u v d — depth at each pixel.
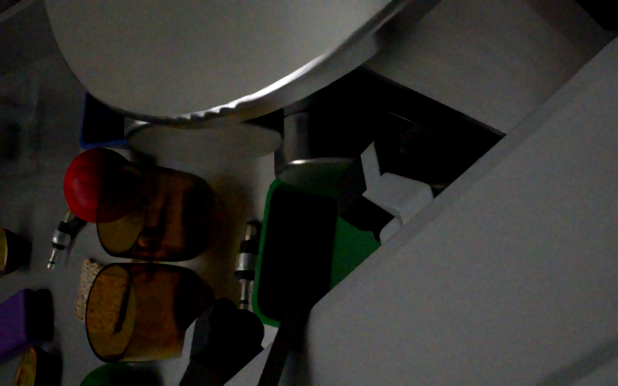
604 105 0.073
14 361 0.762
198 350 0.160
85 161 0.573
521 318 0.066
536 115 0.083
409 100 0.213
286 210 0.423
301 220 0.433
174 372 0.537
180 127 0.125
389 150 0.142
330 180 0.220
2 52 0.833
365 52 0.093
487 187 0.082
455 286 0.078
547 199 0.072
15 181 0.846
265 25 0.105
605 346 0.057
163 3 0.129
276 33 0.102
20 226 0.811
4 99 0.922
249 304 0.485
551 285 0.065
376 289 0.091
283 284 0.424
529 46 0.118
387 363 0.081
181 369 0.162
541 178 0.075
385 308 0.087
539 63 0.126
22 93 0.877
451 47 0.118
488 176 0.083
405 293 0.085
